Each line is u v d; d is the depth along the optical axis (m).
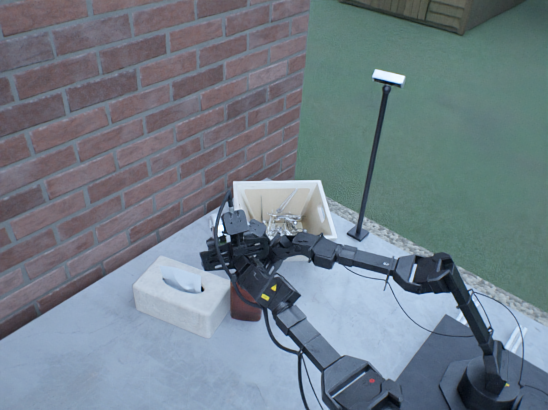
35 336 1.373
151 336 1.391
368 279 1.611
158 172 1.616
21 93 1.156
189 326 1.396
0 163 1.191
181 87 1.529
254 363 1.337
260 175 2.082
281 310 0.904
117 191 1.516
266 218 1.791
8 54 1.095
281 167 2.185
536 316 2.504
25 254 1.358
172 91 1.510
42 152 1.266
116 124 1.405
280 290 0.920
